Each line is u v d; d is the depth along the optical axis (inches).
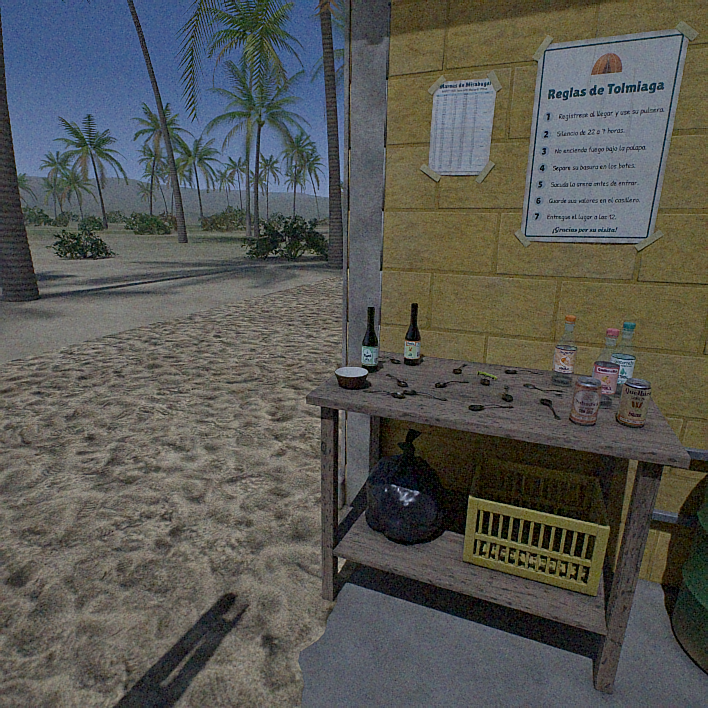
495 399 54.89
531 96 58.38
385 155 66.88
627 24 53.08
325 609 62.87
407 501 60.68
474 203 64.11
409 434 64.98
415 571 58.21
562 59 56.12
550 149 58.92
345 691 51.98
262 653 56.31
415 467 63.34
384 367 66.38
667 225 56.59
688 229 55.91
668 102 53.44
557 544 62.81
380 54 63.62
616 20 53.35
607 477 64.66
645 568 68.33
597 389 46.54
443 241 67.02
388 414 51.95
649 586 67.67
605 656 51.01
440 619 61.57
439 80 61.68
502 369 66.19
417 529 61.33
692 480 62.97
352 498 84.84
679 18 51.30
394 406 52.41
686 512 64.25
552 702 51.09
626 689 52.62
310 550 73.97
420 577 57.51
